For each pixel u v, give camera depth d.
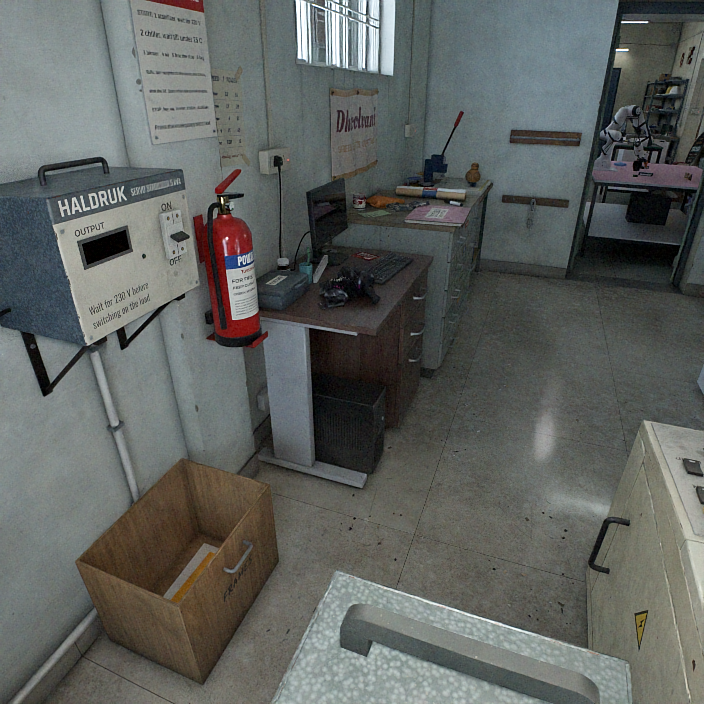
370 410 1.871
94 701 1.243
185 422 1.628
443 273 2.414
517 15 3.469
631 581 0.687
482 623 0.455
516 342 3.126
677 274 4.019
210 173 1.436
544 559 1.654
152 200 1.000
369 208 2.692
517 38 3.536
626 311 3.581
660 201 5.001
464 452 2.164
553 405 2.489
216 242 1.345
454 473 2.044
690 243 3.875
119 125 1.188
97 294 0.910
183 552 1.673
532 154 3.859
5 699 1.134
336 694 0.399
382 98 2.964
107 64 1.119
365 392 1.944
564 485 1.973
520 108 3.742
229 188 1.669
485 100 3.805
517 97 3.715
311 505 1.885
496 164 3.992
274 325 1.752
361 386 1.984
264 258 1.975
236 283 1.409
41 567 1.188
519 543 1.717
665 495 0.622
